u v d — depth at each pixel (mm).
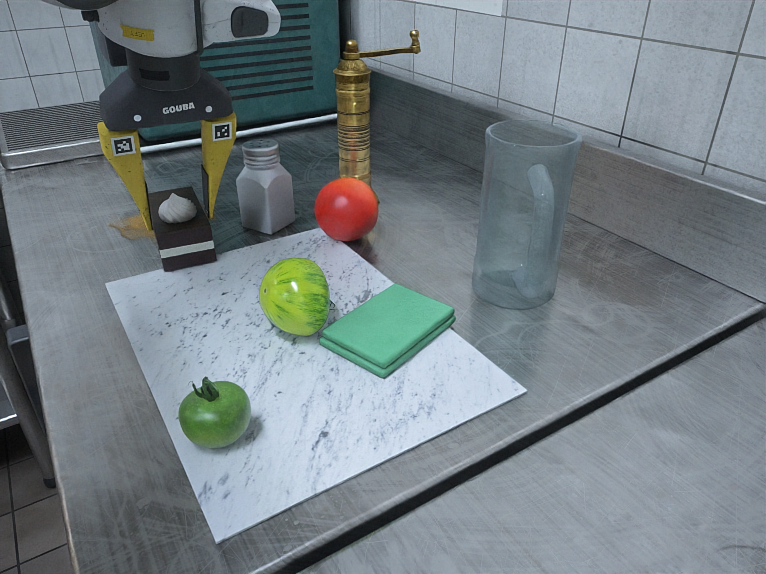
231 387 381
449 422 407
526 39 719
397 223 687
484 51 786
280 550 326
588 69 655
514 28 730
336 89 660
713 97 548
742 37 512
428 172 831
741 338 494
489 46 775
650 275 584
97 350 481
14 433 1491
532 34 709
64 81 1416
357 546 328
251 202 652
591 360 469
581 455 385
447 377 448
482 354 472
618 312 527
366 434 398
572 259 612
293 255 615
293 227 678
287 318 460
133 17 403
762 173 530
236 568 317
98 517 345
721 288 562
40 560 1191
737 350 480
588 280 575
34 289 563
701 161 574
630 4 592
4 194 765
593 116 667
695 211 571
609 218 660
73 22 1374
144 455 385
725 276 563
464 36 811
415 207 727
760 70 508
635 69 607
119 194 764
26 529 1253
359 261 604
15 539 1232
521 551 325
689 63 558
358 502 353
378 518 350
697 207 568
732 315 523
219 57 900
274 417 412
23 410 1225
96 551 326
